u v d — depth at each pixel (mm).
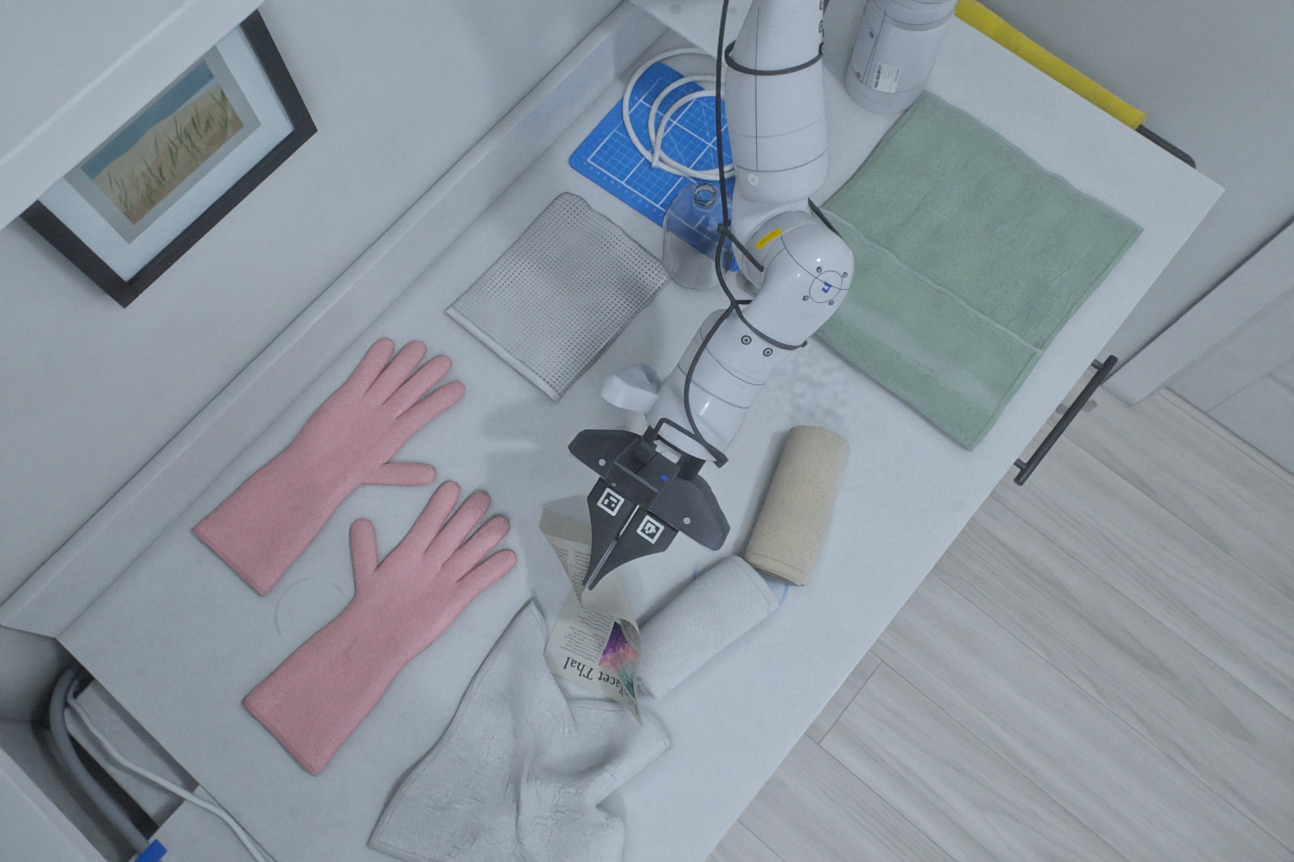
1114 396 2046
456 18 934
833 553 1049
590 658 1021
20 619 965
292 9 769
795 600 1036
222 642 1032
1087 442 2018
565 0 1059
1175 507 1976
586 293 1137
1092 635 1905
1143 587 1930
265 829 978
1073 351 1112
